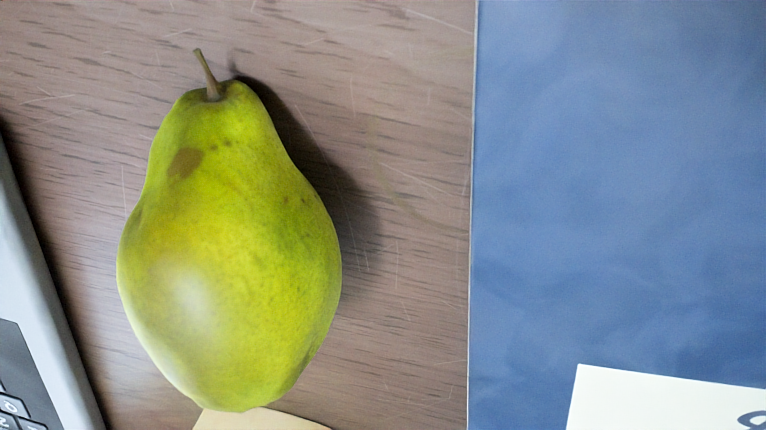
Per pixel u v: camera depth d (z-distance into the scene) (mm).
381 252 219
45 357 292
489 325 191
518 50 135
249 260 154
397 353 252
